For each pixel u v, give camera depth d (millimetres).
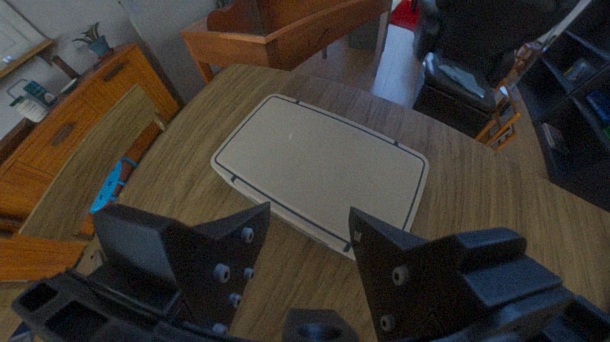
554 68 917
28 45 392
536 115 1066
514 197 171
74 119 531
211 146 250
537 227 145
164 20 889
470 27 970
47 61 482
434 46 1363
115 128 304
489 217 166
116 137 315
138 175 240
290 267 171
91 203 281
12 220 350
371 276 69
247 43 439
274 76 314
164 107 1043
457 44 1209
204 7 1153
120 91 710
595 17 566
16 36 342
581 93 660
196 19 1143
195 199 213
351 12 613
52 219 198
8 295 128
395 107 260
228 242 59
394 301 50
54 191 201
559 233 134
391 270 56
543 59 1001
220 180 223
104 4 596
